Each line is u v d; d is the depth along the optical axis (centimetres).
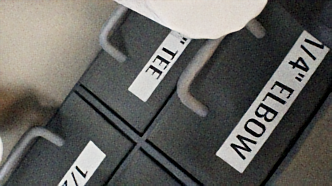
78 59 50.1
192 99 37.6
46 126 50.4
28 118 49.5
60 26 48.1
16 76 47.6
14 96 48.1
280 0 7.5
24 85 48.2
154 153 40.3
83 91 49.3
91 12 49.1
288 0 7.2
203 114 38.6
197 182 37.1
